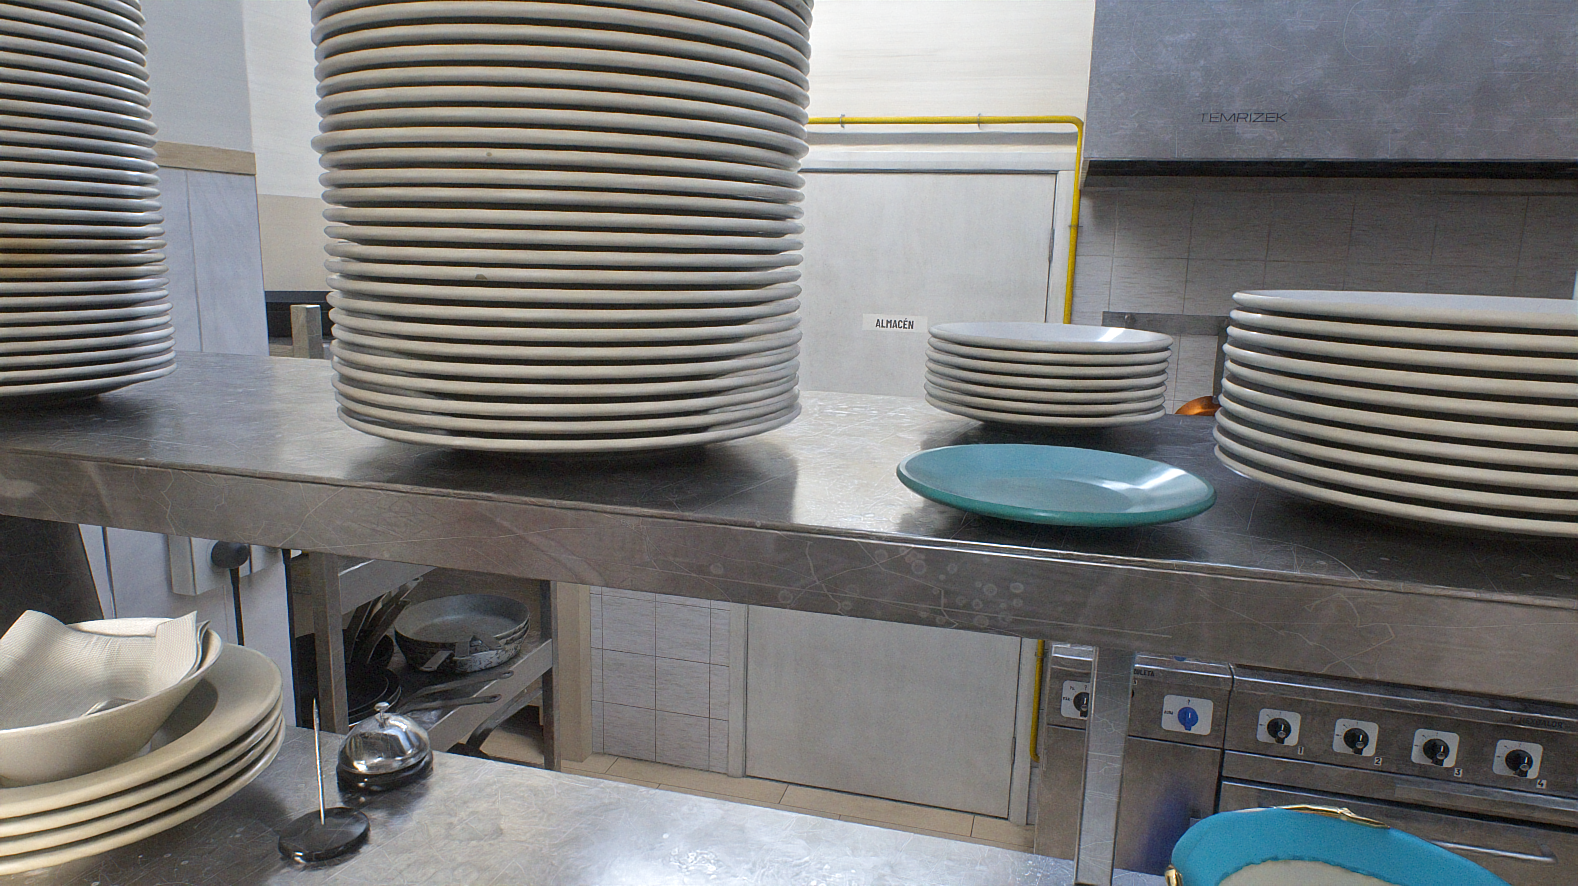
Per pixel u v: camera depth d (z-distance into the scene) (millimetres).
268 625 1396
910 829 3207
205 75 1227
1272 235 2749
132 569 1181
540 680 3653
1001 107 2868
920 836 874
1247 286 2789
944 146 2929
